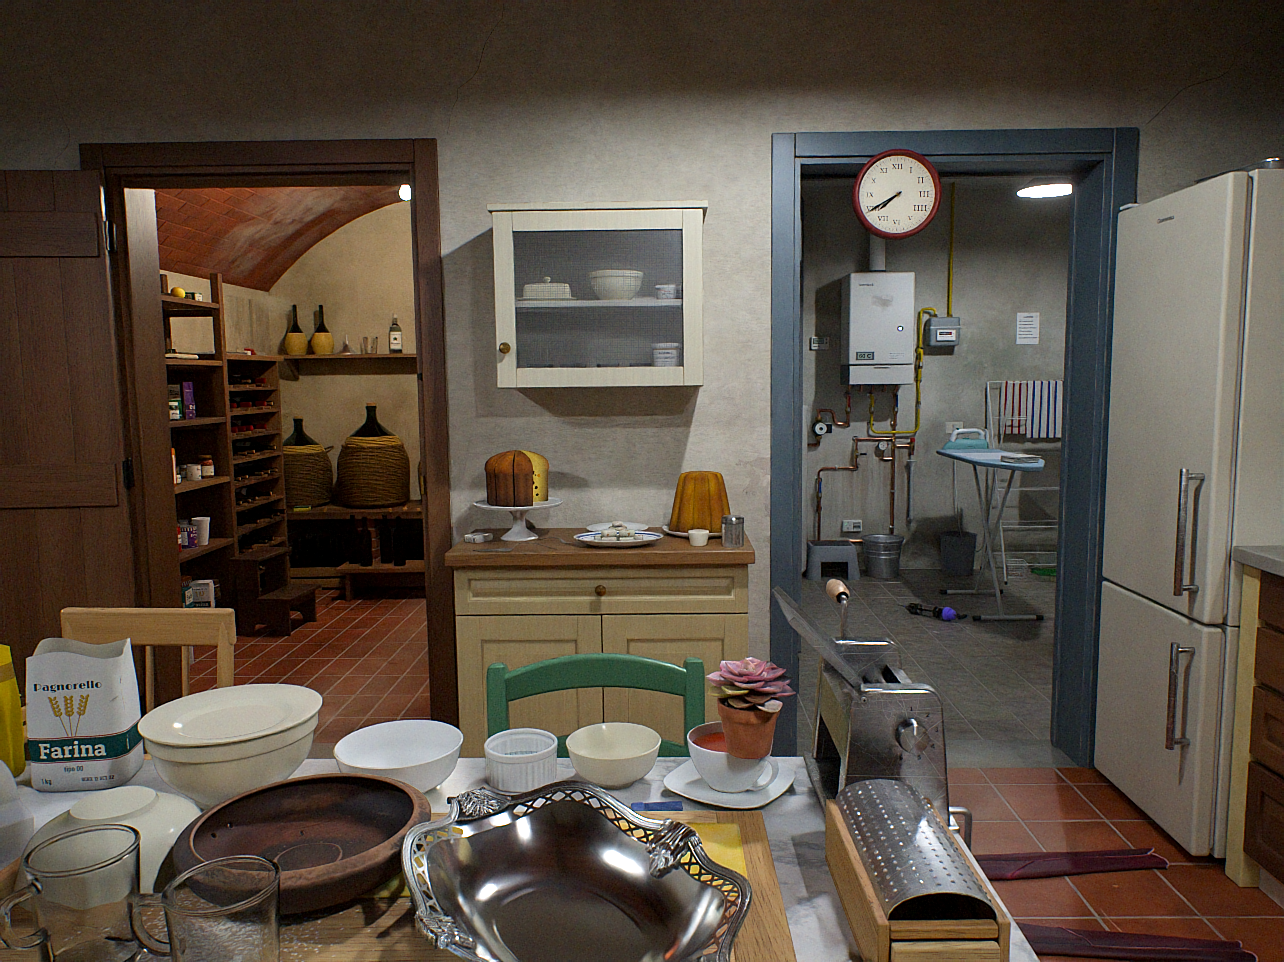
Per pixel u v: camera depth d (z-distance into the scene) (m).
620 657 1.608
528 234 3.044
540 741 1.197
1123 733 2.935
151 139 3.048
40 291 3.014
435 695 3.229
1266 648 2.354
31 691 1.123
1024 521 6.349
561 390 3.121
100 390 3.064
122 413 3.140
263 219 5.480
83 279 3.021
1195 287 2.512
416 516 5.986
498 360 2.813
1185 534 2.494
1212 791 2.537
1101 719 3.083
